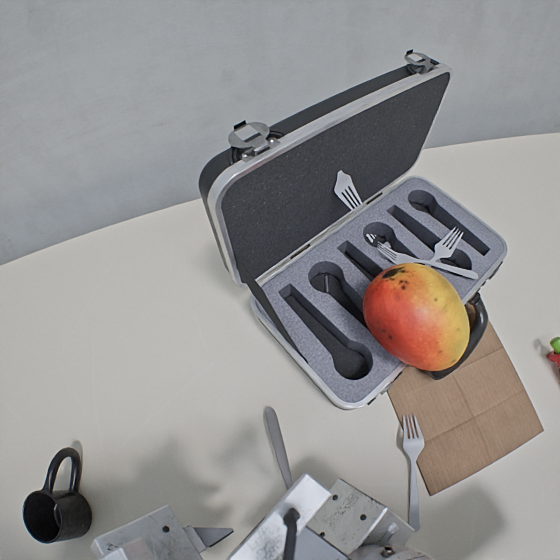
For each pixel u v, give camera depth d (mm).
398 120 414
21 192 615
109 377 492
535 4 503
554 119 854
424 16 527
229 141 297
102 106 533
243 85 590
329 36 539
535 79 702
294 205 405
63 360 507
